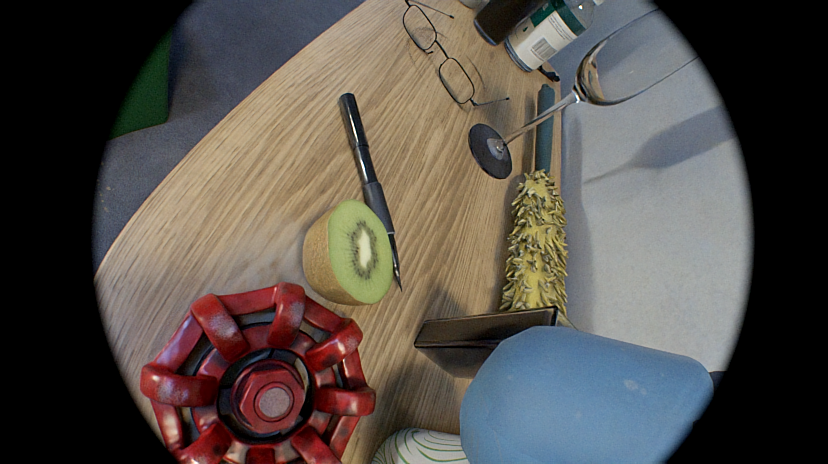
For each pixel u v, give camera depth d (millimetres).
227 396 117
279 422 110
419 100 273
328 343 132
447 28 353
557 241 274
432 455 126
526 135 386
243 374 119
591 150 418
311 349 136
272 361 127
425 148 258
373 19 271
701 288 215
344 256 139
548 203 287
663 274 249
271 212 164
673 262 246
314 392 137
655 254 265
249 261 150
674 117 319
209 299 113
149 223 126
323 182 189
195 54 897
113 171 670
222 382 126
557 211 290
